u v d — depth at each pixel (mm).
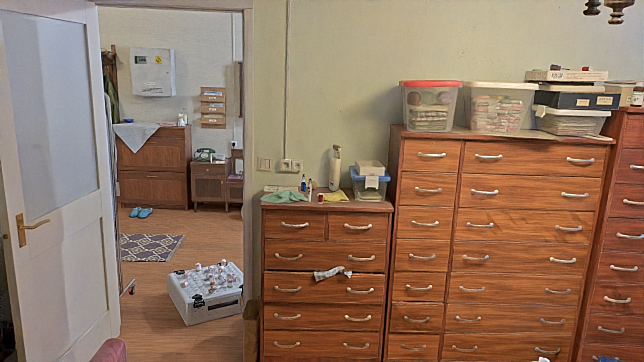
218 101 5725
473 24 2708
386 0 2663
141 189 5708
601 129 2658
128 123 5550
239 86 5745
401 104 2808
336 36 2703
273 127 2820
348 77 2761
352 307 2667
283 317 2632
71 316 2560
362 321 2690
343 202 2579
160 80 5539
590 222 2628
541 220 2617
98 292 2835
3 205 2004
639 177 2526
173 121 5694
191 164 5554
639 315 2721
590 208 2602
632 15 2722
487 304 2735
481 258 2625
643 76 2809
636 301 2697
